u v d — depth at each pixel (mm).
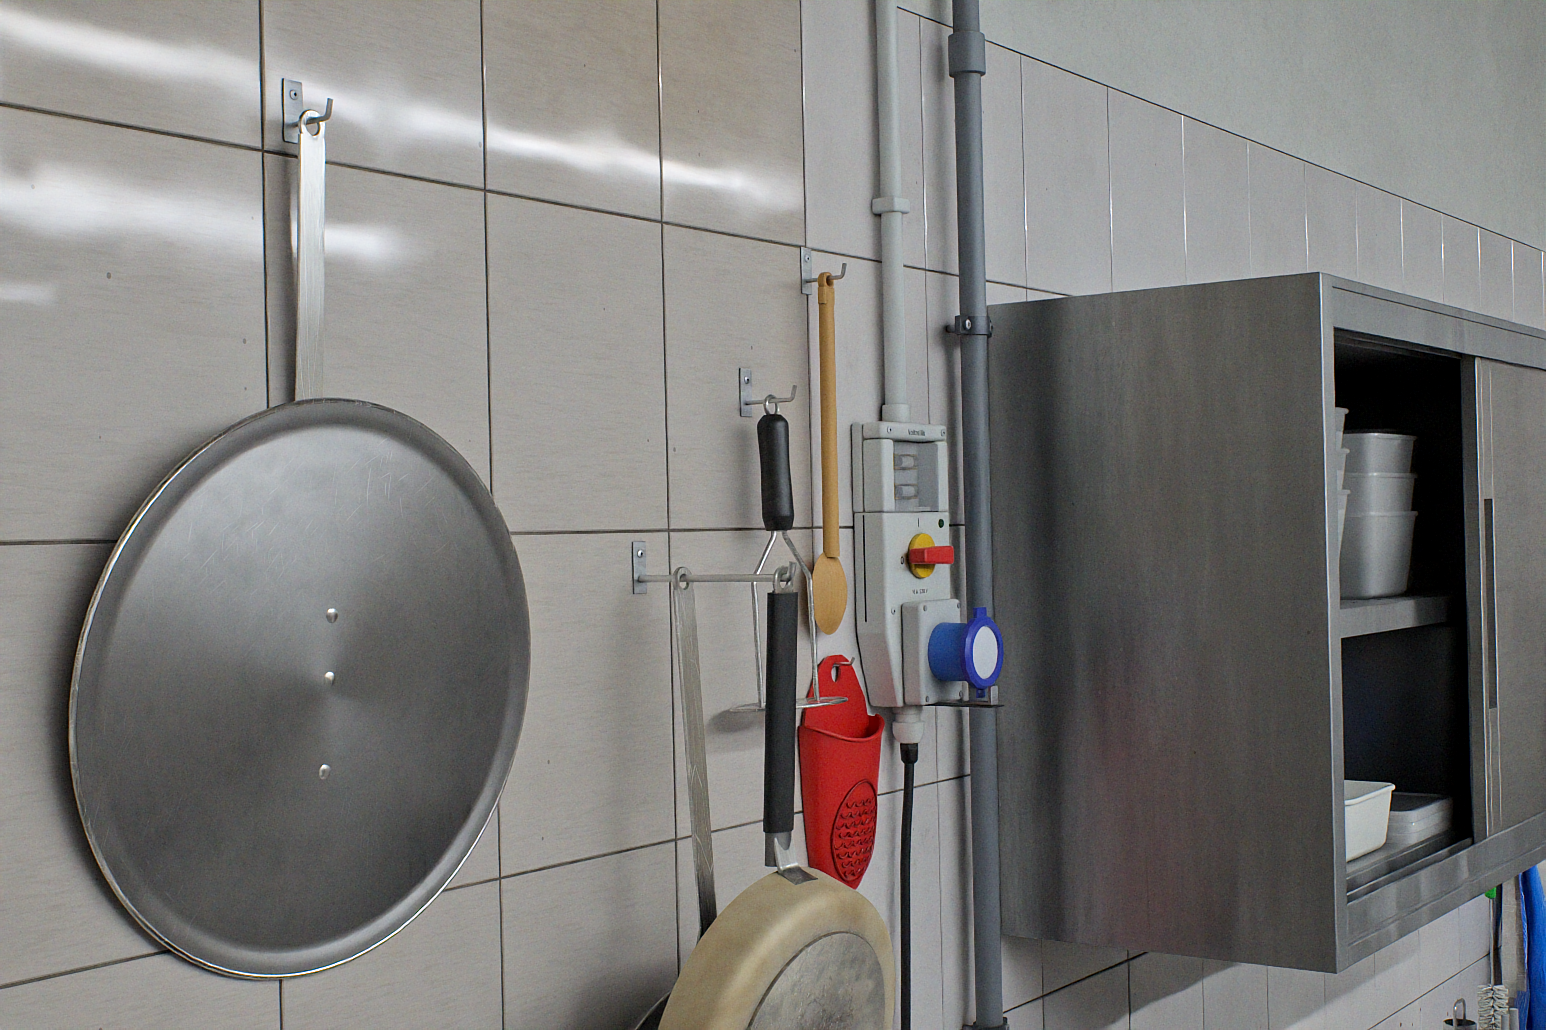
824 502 1735
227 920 1218
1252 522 1835
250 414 1253
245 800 1221
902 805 1863
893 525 1795
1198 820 1870
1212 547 1860
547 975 1464
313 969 1277
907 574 1813
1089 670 1938
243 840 1223
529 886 1451
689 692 1523
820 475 1766
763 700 1619
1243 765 1843
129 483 1179
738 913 1417
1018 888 1988
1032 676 1977
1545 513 2419
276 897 1248
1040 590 1971
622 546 1544
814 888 1453
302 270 1268
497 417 1434
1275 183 2650
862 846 1762
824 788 1725
